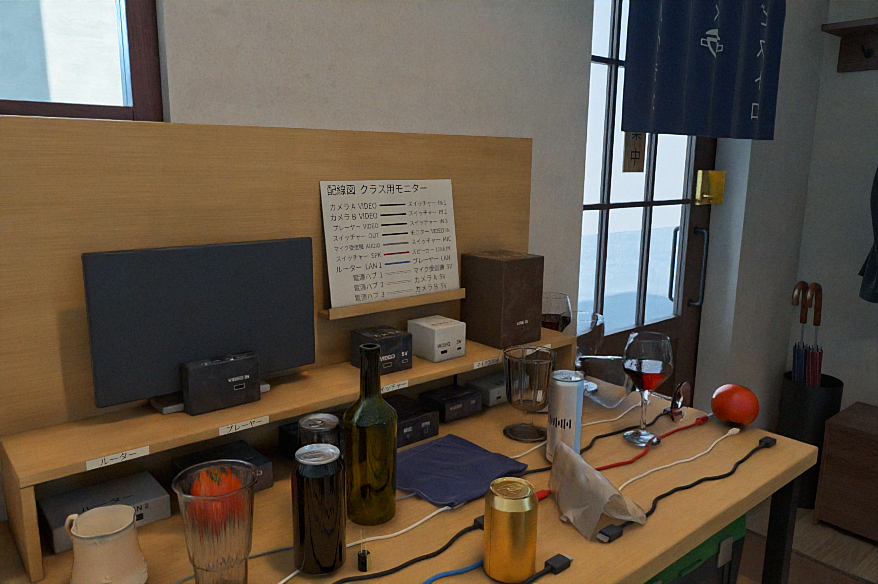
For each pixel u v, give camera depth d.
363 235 1.207
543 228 1.614
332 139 1.152
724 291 2.358
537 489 1.061
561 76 1.571
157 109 1.031
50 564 0.851
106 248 0.946
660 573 1.124
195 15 1.017
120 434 0.908
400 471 1.106
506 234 1.470
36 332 0.905
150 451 0.881
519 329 1.357
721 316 2.377
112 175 0.936
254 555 0.870
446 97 1.357
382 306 1.229
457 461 1.145
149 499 0.943
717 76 1.906
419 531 0.937
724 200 2.319
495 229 1.445
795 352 2.448
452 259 1.345
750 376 2.511
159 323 0.950
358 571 0.845
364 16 1.206
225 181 1.042
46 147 0.879
